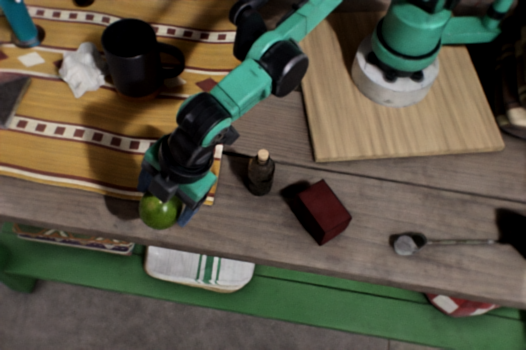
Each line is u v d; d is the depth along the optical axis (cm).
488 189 80.7
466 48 95.1
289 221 76.2
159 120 83.4
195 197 52.7
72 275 123.2
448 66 90.7
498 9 79.7
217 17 95.2
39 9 93.8
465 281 73.1
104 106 84.1
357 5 99.1
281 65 47.1
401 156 82.3
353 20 94.9
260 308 121.7
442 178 81.2
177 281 120.7
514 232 75.1
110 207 75.7
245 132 83.5
